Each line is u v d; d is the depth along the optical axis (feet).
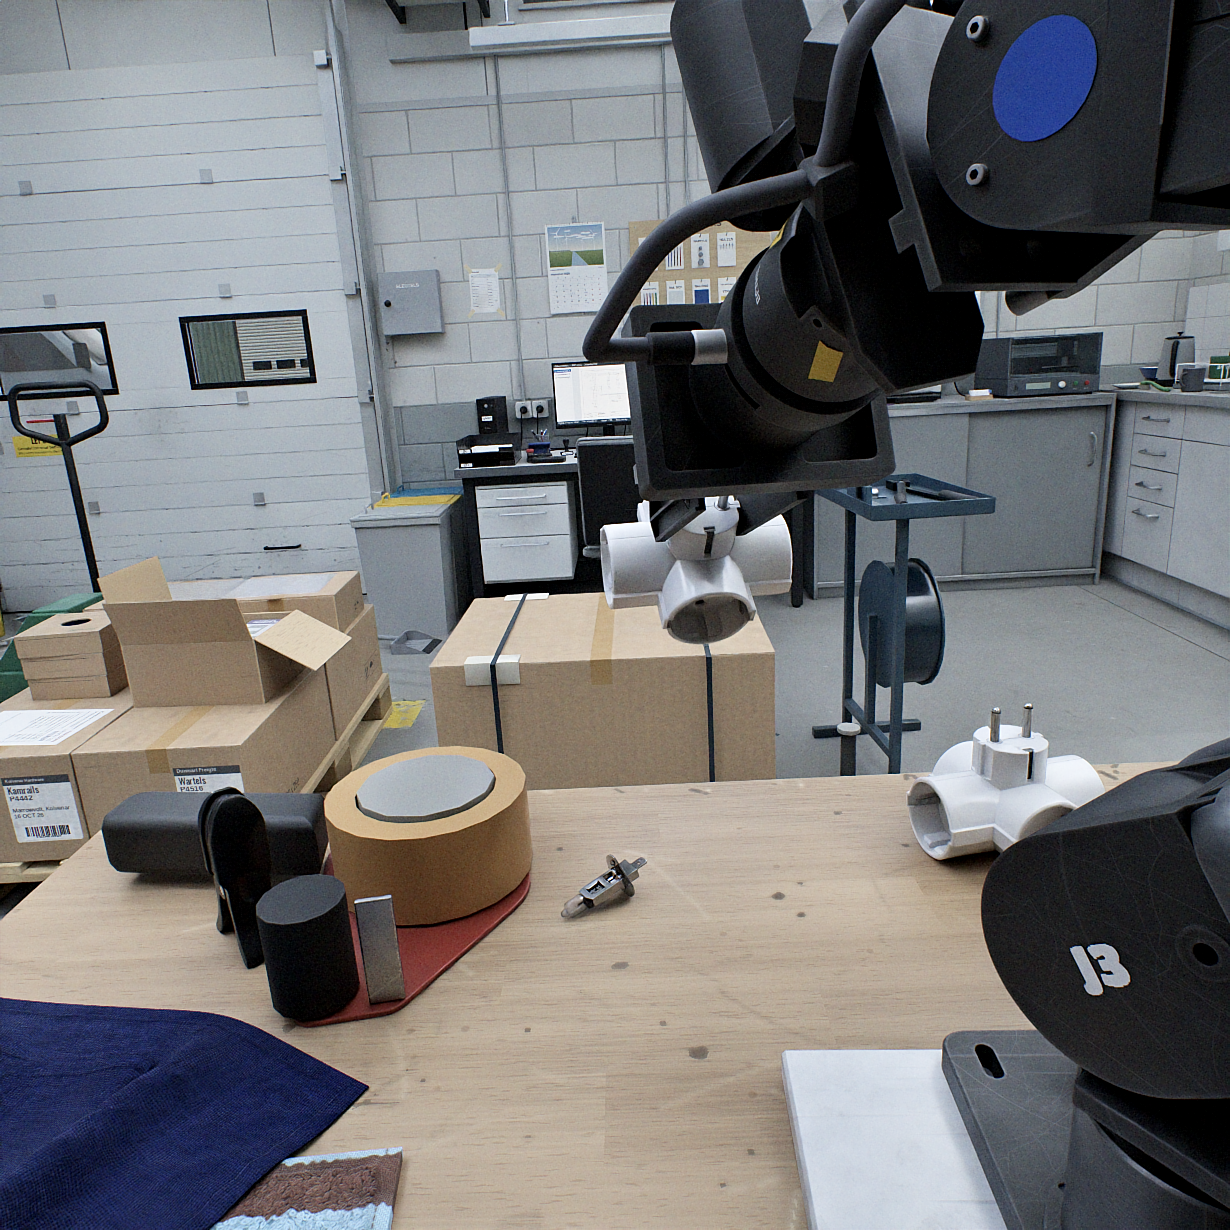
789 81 0.776
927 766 8.322
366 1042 1.223
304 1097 1.131
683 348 0.945
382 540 12.930
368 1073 1.169
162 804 1.639
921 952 1.339
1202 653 10.786
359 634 9.456
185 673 7.133
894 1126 0.994
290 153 14.064
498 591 15.758
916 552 13.884
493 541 13.445
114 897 1.609
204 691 7.167
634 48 13.777
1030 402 13.225
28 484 15.546
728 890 1.522
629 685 6.397
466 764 1.639
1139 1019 0.674
